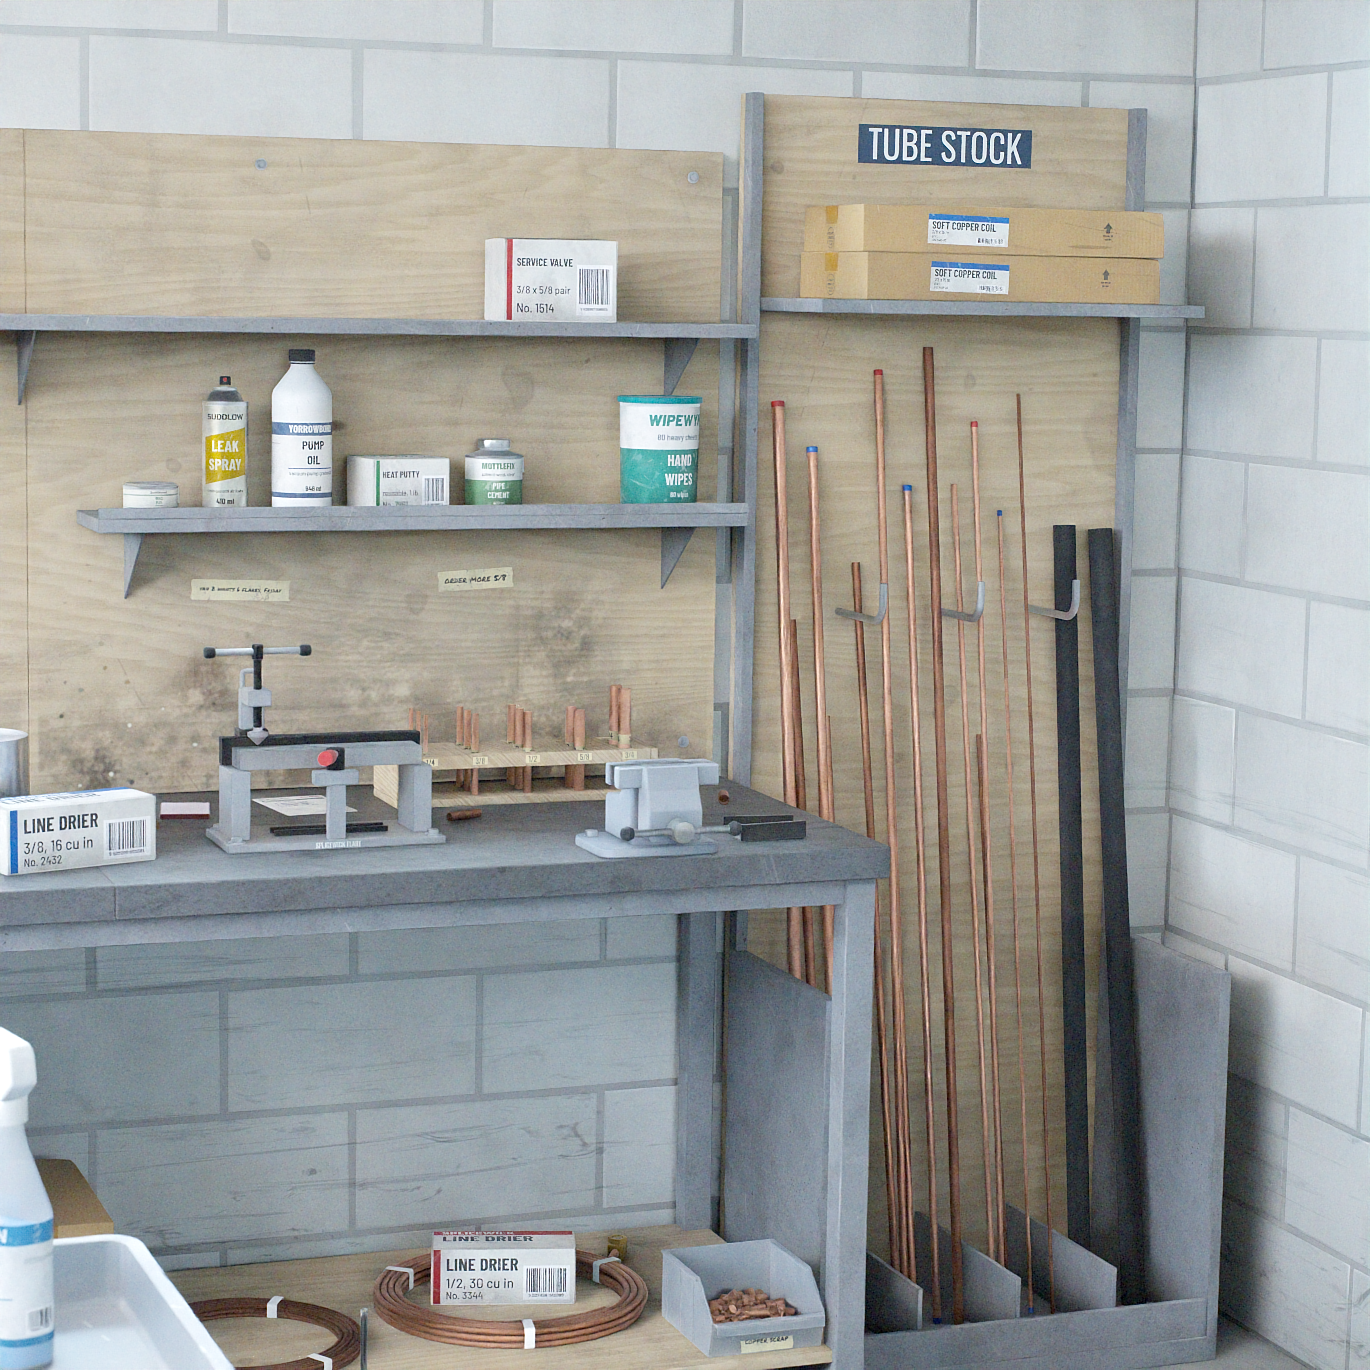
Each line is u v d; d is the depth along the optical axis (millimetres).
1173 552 5193
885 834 5034
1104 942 5182
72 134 4452
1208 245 5080
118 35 4482
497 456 4599
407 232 4643
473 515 4547
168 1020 4684
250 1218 4767
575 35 4721
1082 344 5052
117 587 4554
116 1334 2599
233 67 4545
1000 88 4981
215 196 4535
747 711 4889
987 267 4688
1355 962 4733
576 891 4138
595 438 4786
